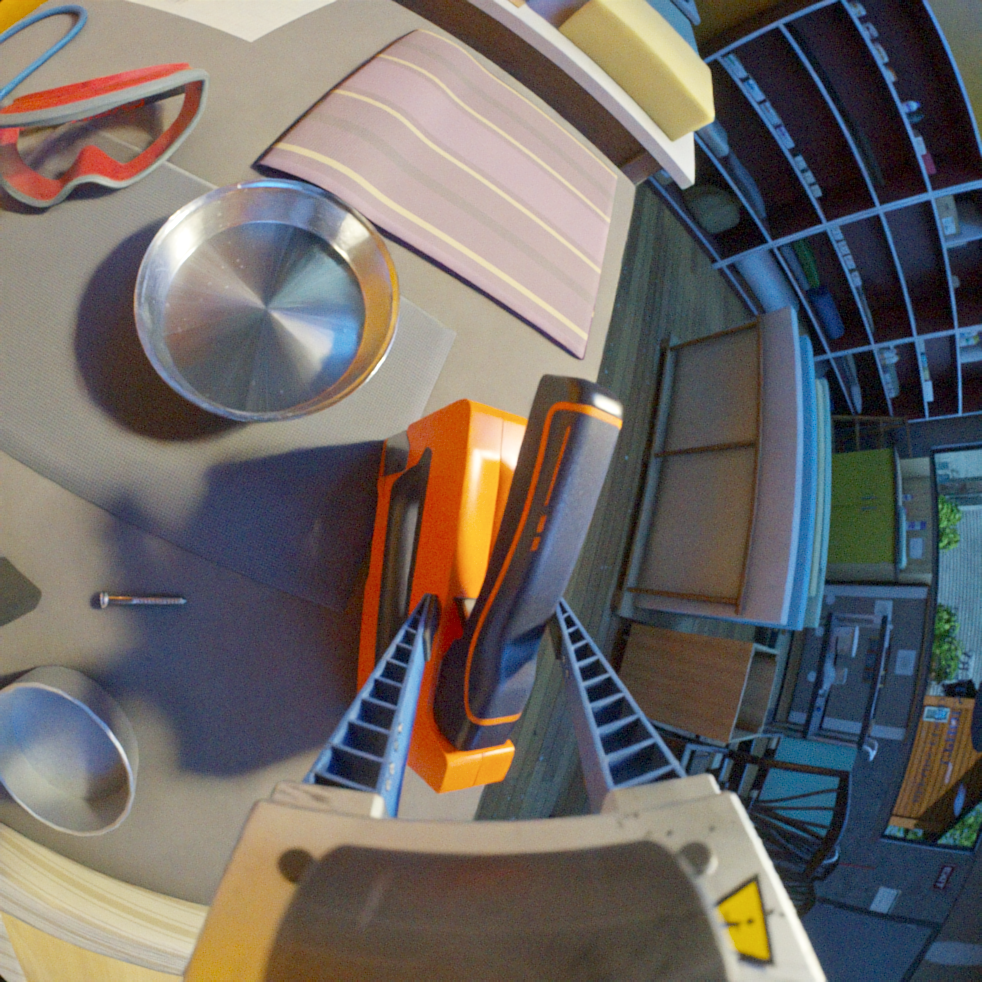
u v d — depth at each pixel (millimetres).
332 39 237
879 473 2608
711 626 2024
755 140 1687
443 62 292
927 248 1647
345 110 238
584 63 359
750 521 1228
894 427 2924
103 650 157
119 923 87
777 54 1126
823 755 2434
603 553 1546
